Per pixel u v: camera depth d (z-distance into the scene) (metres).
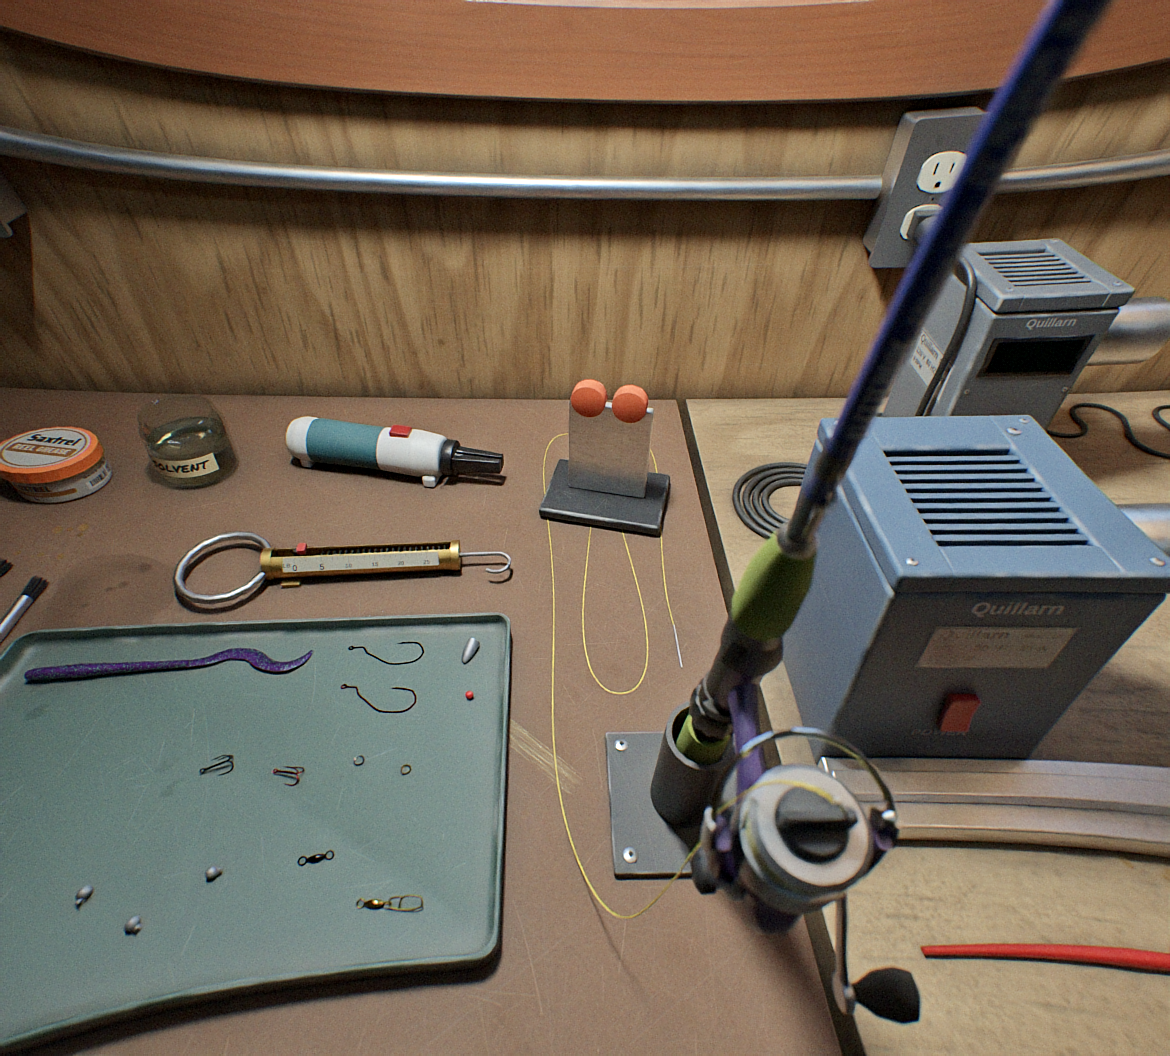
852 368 0.799
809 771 0.238
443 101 0.617
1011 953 0.406
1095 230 0.718
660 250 0.704
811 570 0.240
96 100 0.621
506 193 0.644
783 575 0.238
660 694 0.517
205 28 0.578
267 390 0.790
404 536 0.632
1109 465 0.734
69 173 0.654
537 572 0.604
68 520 0.637
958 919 0.419
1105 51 0.618
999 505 0.402
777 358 0.787
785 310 0.751
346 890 0.414
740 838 0.241
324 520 0.645
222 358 0.764
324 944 0.395
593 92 0.604
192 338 0.749
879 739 0.457
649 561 0.617
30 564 0.598
